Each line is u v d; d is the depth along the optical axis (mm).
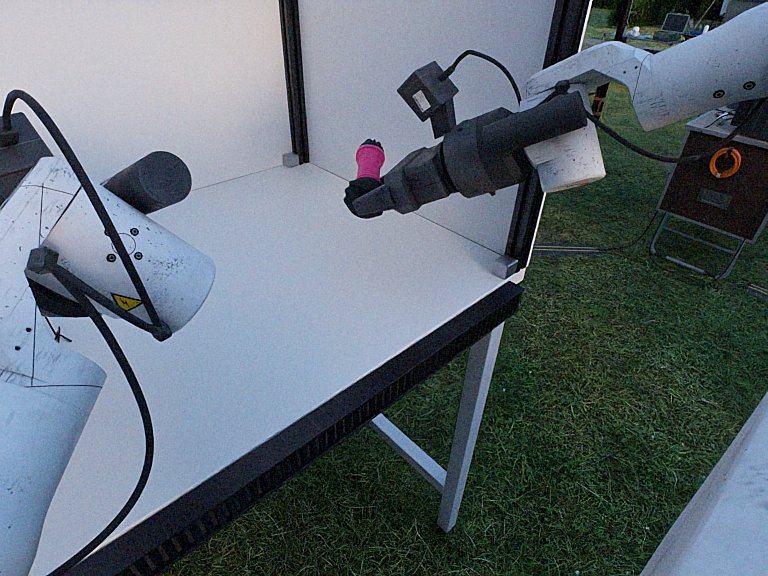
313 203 933
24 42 675
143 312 285
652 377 1783
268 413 502
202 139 939
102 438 469
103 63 759
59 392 216
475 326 646
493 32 634
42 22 679
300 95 1019
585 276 2347
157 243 281
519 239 707
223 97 929
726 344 1948
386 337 608
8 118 309
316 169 1083
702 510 85
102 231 256
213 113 930
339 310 652
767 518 67
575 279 2315
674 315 2107
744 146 1989
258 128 1015
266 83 980
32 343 212
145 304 270
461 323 639
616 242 2656
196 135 926
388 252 783
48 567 366
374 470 1434
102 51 750
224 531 1255
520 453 1476
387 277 722
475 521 1307
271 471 458
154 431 479
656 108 394
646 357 1874
